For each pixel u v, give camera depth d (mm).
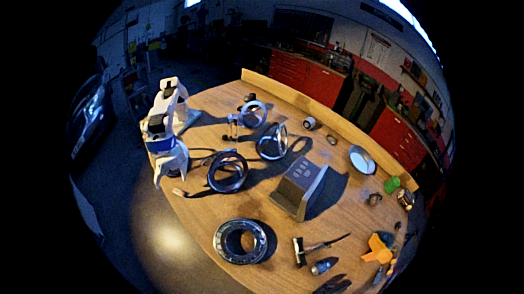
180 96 387
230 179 373
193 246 765
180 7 4110
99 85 769
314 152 488
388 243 205
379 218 293
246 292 535
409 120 1187
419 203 990
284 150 452
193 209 291
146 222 761
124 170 1028
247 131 519
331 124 601
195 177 357
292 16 1981
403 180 376
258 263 219
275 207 331
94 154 923
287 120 602
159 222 816
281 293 156
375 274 124
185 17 3934
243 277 187
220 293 487
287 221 305
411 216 866
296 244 250
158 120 195
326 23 1665
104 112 945
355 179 416
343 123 552
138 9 2095
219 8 2927
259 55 2796
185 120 457
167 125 201
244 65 2870
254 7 2335
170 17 4417
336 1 1217
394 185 334
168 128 206
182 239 781
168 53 5904
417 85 947
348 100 2248
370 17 992
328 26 1681
